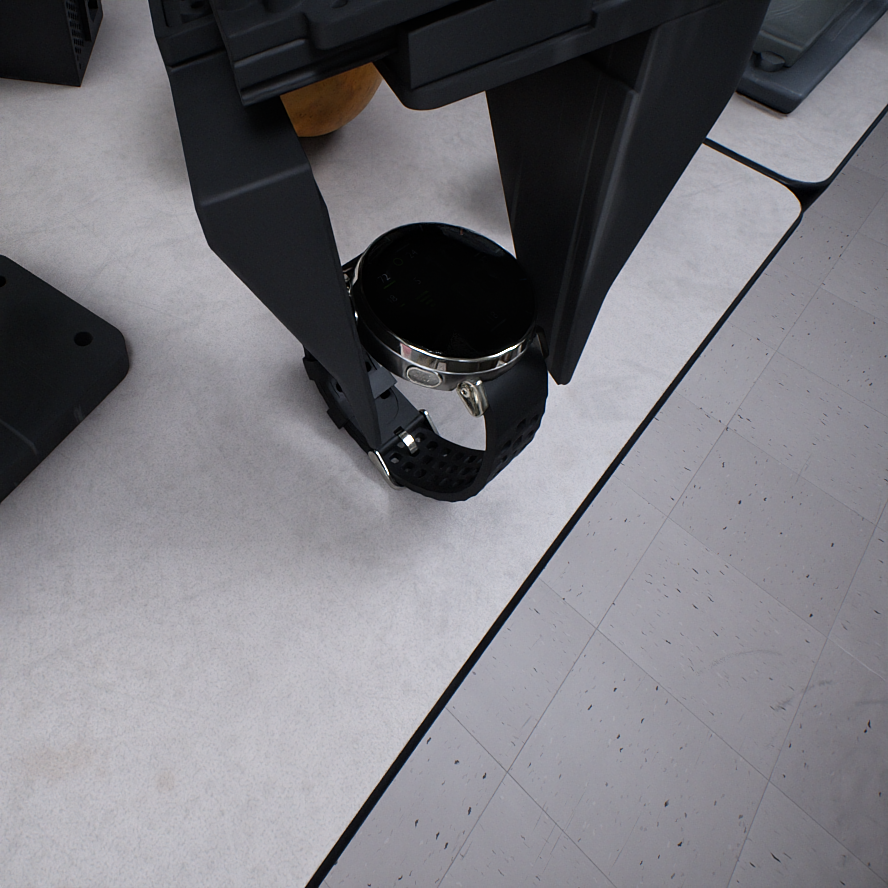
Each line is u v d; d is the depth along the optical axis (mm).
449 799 951
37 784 147
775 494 1295
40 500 184
